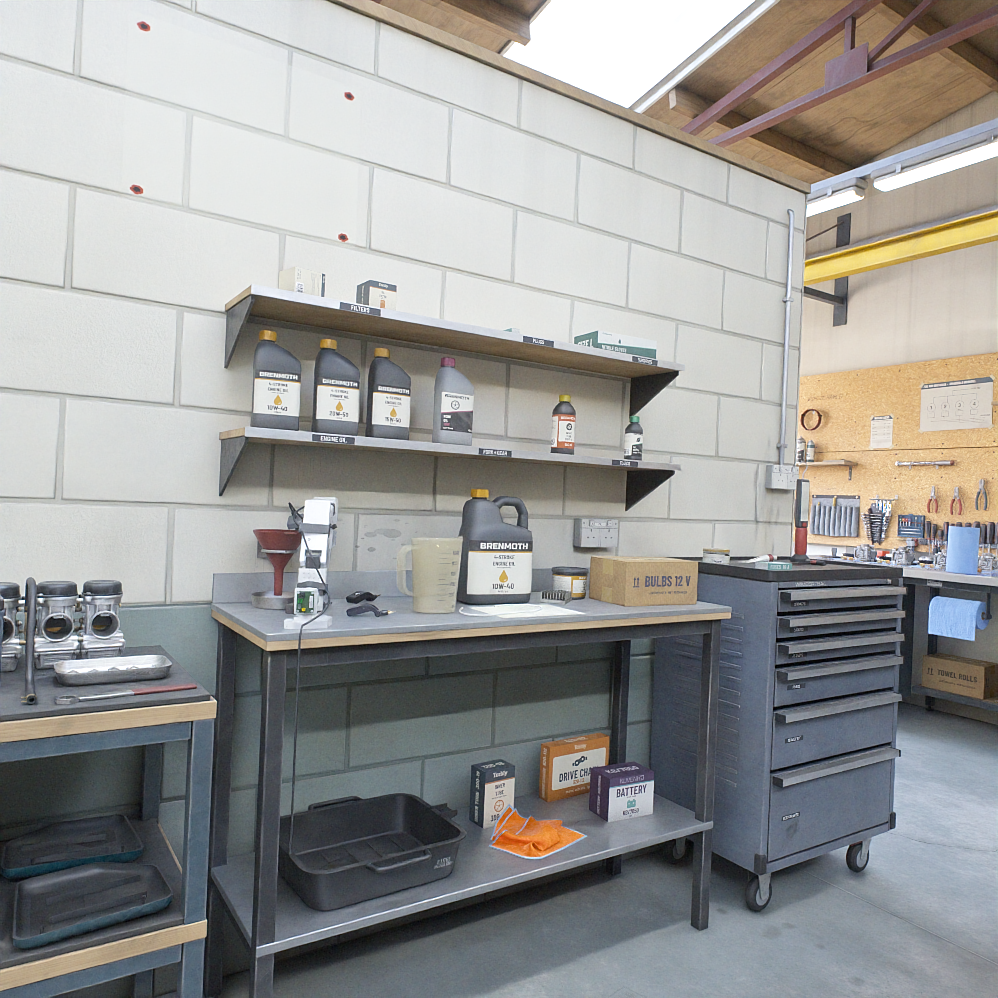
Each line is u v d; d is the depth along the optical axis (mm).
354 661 1586
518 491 2297
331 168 1962
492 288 2233
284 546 1771
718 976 1952
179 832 1798
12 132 1590
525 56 4211
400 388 1917
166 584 1774
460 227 2170
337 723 2004
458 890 1728
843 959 2050
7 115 1584
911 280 4998
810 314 5610
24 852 1532
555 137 2342
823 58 4261
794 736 2264
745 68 4304
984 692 4325
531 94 2291
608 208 2462
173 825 1790
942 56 4301
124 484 1719
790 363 2977
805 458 5559
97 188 1680
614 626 1931
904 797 3255
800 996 1885
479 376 2214
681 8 3969
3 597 1431
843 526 5256
